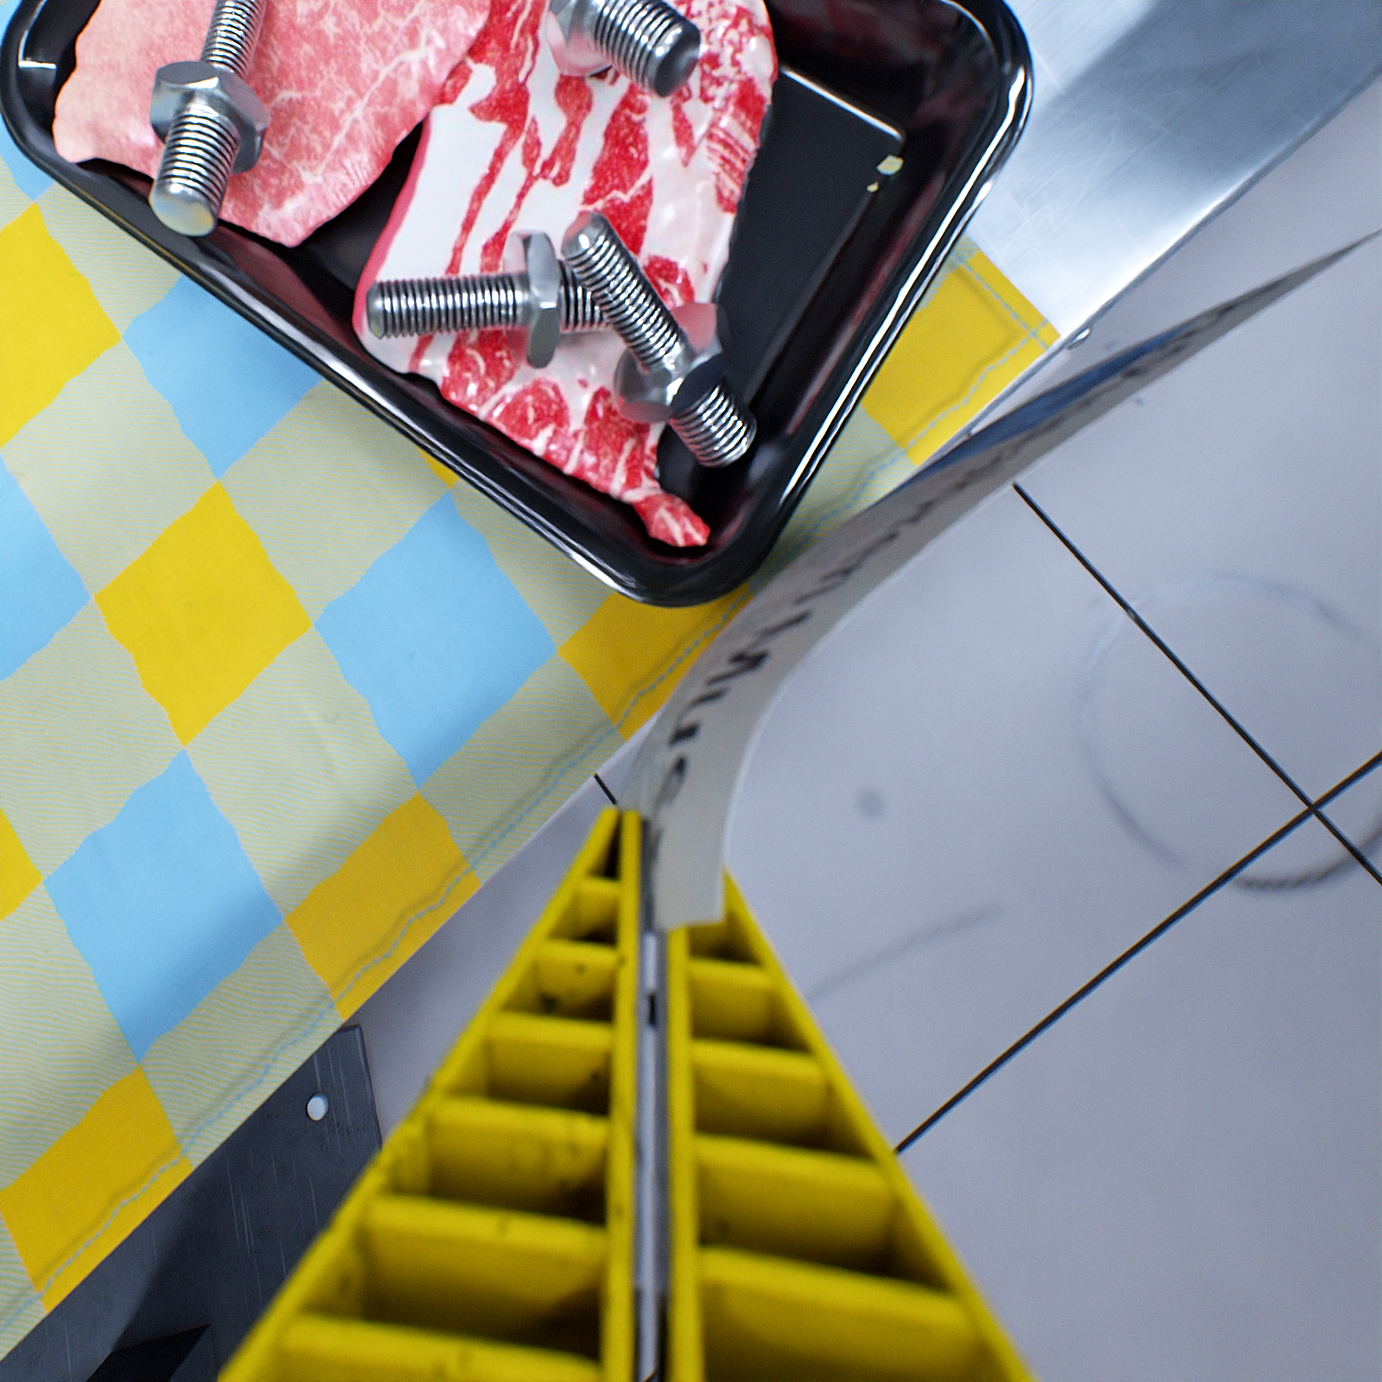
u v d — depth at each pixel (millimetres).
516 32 306
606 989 122
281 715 317
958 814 1117
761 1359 98
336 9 313
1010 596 1129
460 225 302
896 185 294
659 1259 97
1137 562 1113
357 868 308
